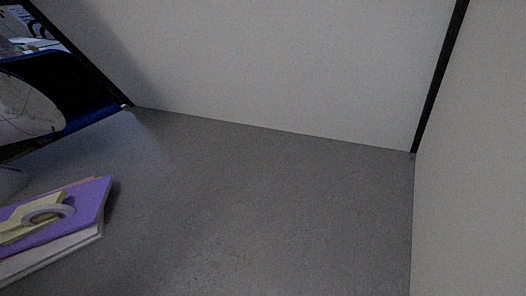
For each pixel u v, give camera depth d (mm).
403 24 380
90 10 535
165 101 757
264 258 396
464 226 187
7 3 2263
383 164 590
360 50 436
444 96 371
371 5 370
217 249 408
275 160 600
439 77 420
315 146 648
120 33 568
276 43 472
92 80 1167
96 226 430
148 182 535
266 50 493
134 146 642
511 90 151
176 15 483
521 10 158
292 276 373
